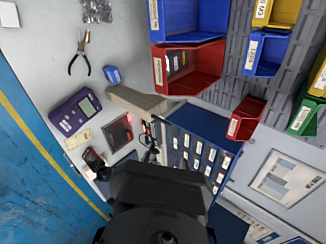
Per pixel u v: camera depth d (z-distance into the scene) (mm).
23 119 1055
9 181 1112
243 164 710
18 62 337
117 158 795
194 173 170
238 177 779
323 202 494
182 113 690
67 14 376
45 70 395
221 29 459
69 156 567
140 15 554
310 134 319
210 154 580
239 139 471
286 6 315
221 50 499
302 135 319
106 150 713
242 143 526
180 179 155
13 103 964
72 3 373
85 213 2023
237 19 412
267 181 644
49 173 1392
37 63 372
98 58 508
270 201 694
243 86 521
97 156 579
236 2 392
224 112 644
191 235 82
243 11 395
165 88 456
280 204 649
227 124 612
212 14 451
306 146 457
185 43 419
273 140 539
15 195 1186
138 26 571
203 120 642
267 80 452
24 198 1262
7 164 1062
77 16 398
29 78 371
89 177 646
